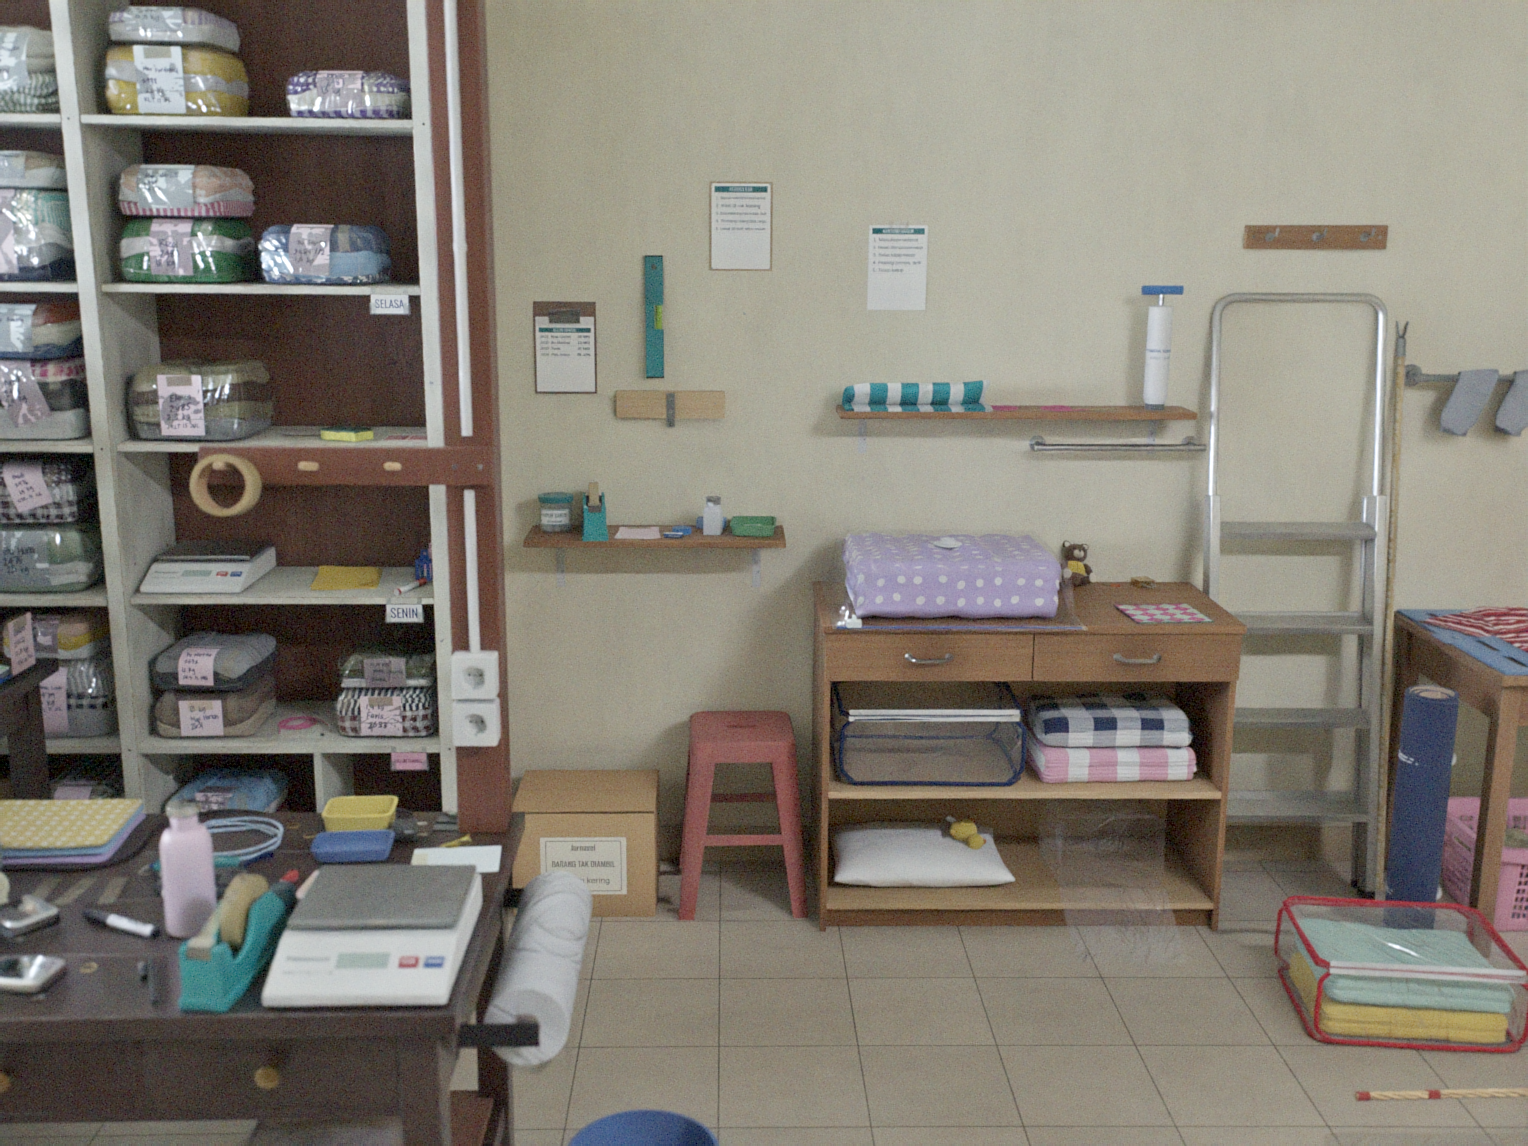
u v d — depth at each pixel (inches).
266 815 104.74
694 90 149.24
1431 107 151.23
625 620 160.97
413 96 134.53
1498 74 150.69
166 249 138.45
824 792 147.28
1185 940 149.48
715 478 157.81
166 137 148.41
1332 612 158.37
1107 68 149.68
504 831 101.86
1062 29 148.77
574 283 153.09
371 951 81.52
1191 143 151.44
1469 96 151.08
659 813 162.96
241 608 158.94
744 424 156.63
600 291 153.32
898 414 150.82
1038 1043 130.55
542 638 161.21
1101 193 152.30
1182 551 160.66
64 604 144.04
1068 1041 130.92
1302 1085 124.78
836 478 158.10
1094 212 152.70
